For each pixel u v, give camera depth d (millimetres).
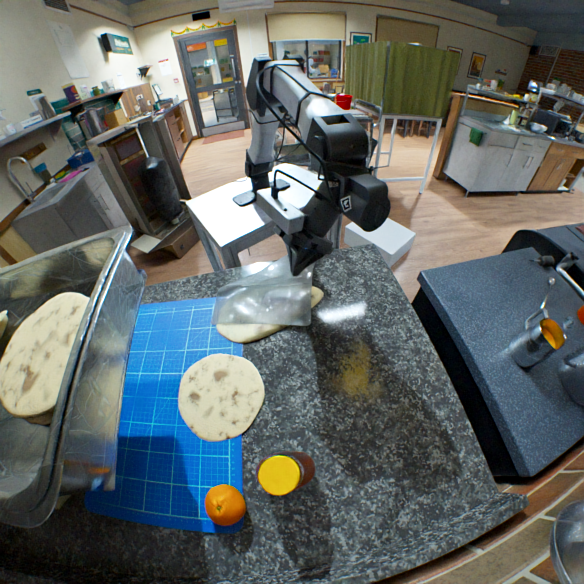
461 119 2005
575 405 292
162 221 1900
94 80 1868
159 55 3084
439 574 160
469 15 2950
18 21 825
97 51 1829
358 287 525
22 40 905
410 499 258
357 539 231
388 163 2875
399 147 3472
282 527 250
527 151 1865
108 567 192
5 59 823
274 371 414
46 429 168
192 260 1897
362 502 265
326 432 340
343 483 286
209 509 235
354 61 1736
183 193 2091
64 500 244
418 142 3714
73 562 186
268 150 576
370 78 1608
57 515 228
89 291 298
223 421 353
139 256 2002
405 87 1484
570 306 439
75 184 1258
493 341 415
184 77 3521
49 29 1111
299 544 233
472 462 274
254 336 451
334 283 537
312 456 317
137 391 388
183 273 1805
